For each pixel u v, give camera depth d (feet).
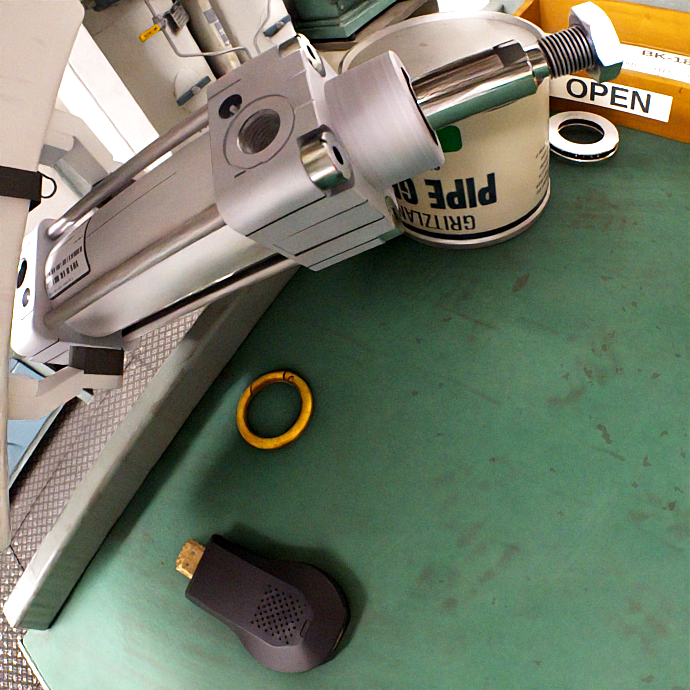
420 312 0.622
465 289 0.618
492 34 0.514
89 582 0.557
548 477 0.462
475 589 0.427
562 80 0.690
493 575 0.429
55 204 5.003
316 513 0.523
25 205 0.380
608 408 0.476
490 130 0.478
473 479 0.489
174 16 3.796
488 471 0.488
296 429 0.572
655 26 0.727
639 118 0.653
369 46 0.582
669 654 0.325
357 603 0.455
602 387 0.491
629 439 0.451
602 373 0.499
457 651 0.399
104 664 0.485
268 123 0.356
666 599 0.354
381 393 0.578
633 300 0.530
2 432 0.372
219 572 0.477
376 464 0.533
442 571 0.448
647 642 0.339
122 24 3.470
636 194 0.609
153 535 0.569
